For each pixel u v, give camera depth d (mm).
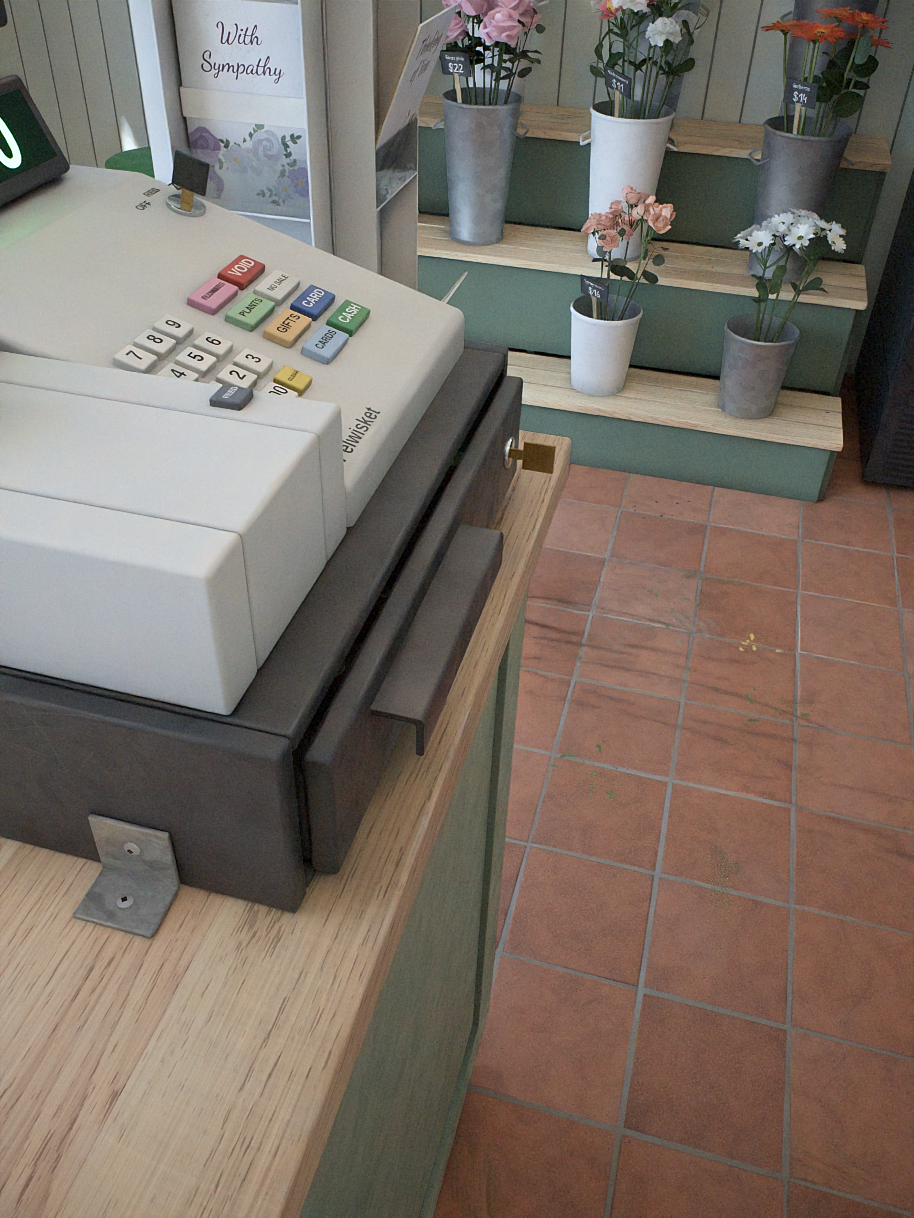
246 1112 407
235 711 432
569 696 1938
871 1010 1450
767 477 2476
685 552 2310
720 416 2455
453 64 2356
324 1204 599
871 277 2876
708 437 2455
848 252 2604
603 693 1944
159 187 691
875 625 2123
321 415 479
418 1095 899
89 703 434
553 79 2793
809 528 2399
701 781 1778
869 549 2339
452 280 2657
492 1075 1366
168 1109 407
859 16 2179
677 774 1790
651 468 2546
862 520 2431
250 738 420
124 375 506
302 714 433
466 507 605
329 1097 422
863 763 1819
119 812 465
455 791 783
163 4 873
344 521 526
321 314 633
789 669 2010
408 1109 857
